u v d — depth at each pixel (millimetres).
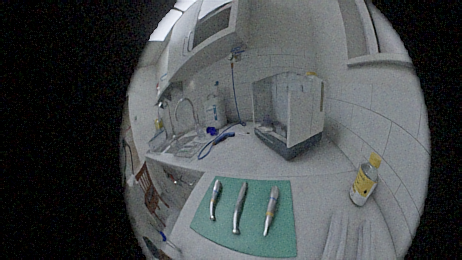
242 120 798
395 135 81
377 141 159
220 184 216
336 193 202
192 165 298
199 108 741
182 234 91
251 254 108
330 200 190
